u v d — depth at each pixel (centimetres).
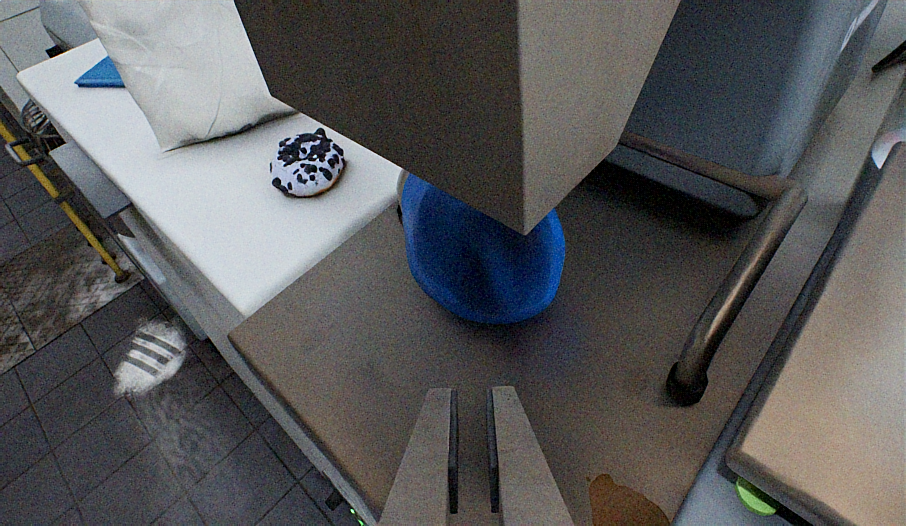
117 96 74.5
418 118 17.6
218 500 122.1
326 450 31.8
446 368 34.2
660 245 39.2
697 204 41.6
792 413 18.5
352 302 39.0
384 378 34.3
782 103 30.9
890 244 22.9
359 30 17.1
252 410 137.2
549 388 32.4
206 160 60.3
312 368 35.5
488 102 14.7
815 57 28.9
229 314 57.5
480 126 15.5
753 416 18.6
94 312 168.2
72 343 160.7
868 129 45.3
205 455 130.2
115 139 66.2
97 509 124.2
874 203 24.7
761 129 32.5
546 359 33.8
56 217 206.6
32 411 145.4
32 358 158.5
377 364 35.1
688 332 33.9
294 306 39.5
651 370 32.4
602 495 27.8
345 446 31.4
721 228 39.6
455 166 17.7
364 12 16.4
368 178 54.3
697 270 37.2
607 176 45.2
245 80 58.9
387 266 41.1
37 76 82.8
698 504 19.5
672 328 34.2
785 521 18.6
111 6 51.3
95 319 166.4
